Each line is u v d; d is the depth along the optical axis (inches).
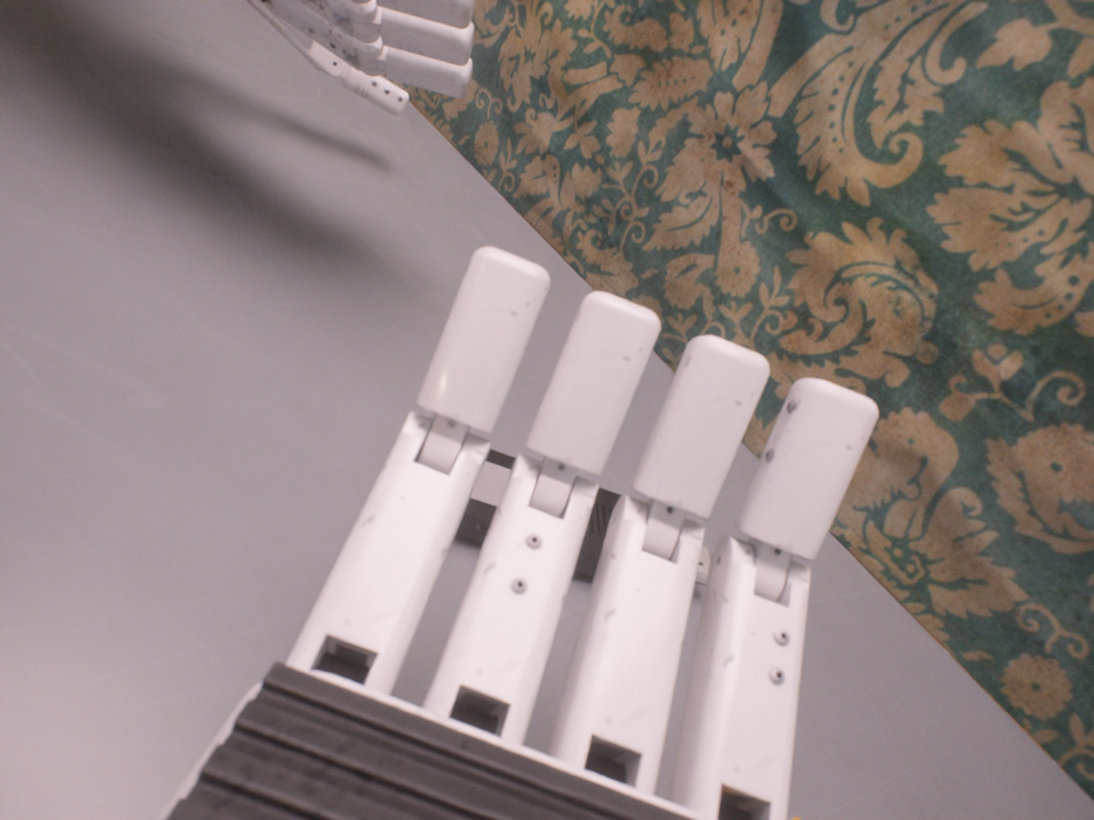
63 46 12.57
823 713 9.01
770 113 11.99
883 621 10.98
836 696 9.33
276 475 7.93
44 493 6.63
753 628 4.79
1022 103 9.66
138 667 5.92
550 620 4.52
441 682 4.20
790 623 4.87
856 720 9.17
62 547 6.35
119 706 5.65
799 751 8.39
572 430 4.95
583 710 4.29
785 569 5.13
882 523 11.59
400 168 15.04
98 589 6.22
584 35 14.32
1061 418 9.81
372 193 13.69
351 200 13.14
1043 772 10.07
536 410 10.96
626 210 14.17
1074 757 10.20
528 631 4.44
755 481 5.24
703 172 12.95
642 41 13.45
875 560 11.74
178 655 6.12
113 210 9.97
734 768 4.31
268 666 6.39
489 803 3.17
